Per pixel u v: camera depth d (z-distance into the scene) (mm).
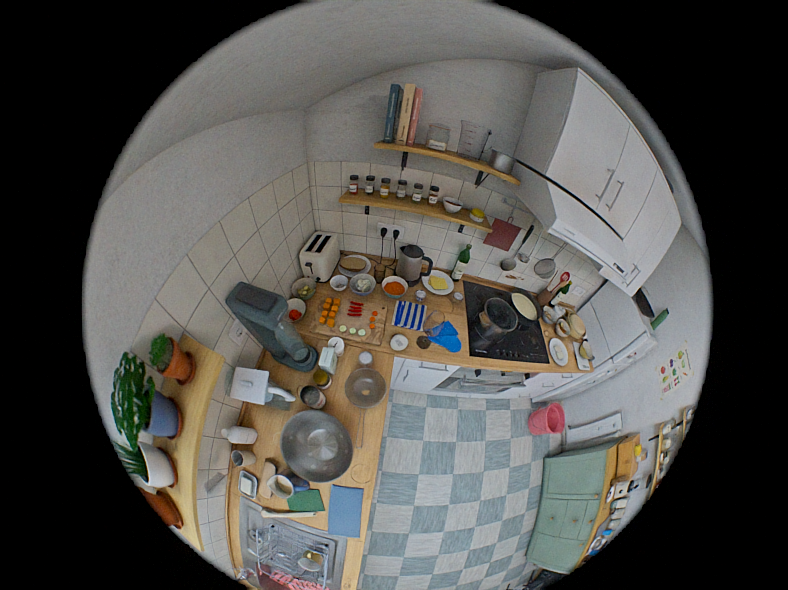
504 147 576
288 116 441
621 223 378
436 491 1087
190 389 235
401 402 1549
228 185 358
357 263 1103
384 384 766
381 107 524
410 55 251
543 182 421
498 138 551
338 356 810
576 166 329
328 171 784
